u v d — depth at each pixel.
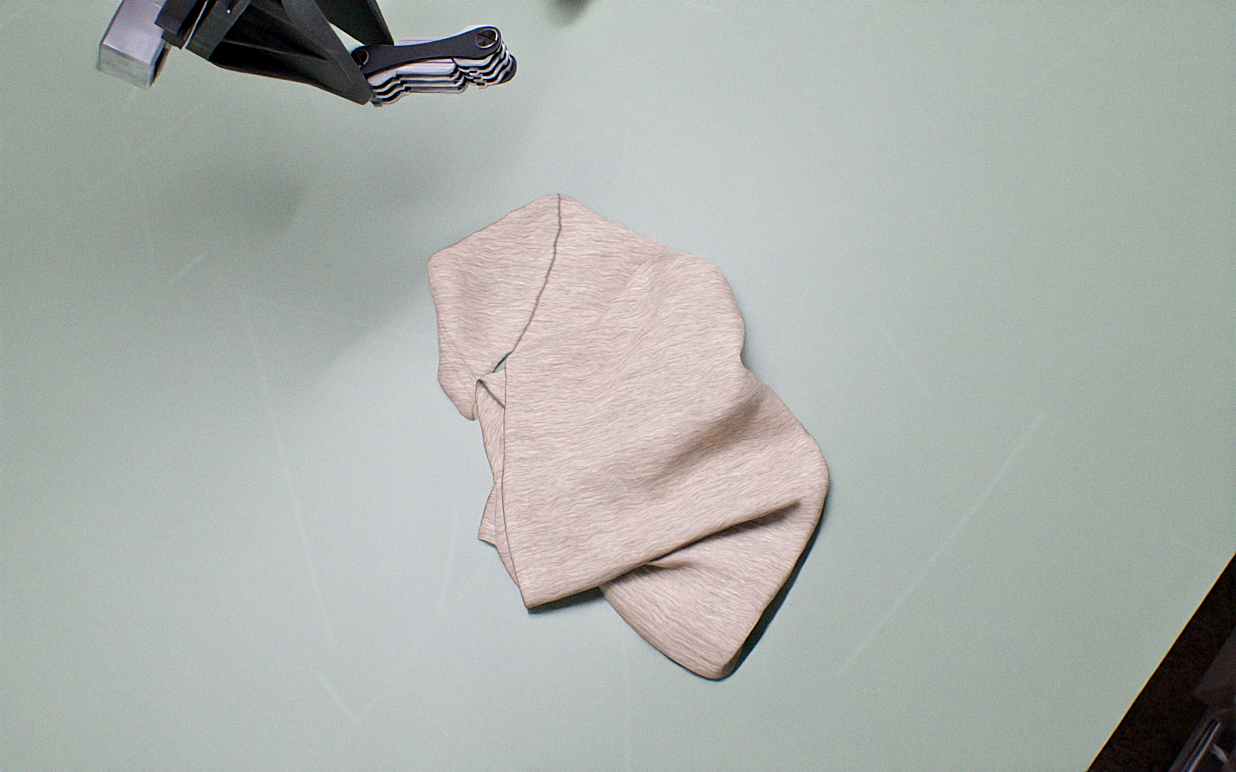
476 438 0.778
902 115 0.839
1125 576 0.747
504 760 0.721
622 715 0.728
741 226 0.817
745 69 0.851
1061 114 0.837
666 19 0.863
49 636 0.746
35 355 0.798
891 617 0.742
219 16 0.609
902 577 0.748
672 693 0.731
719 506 0.734
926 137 0.833
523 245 0.810
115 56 0.651
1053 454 0.769
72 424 0.784
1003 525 0.757
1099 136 0.832
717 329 0.747
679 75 0.850
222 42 0.650
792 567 0.739
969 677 0.731
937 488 0.764
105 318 0.805
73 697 0.735
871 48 0.854
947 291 0.801
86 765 0.724
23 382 0.793
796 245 0.812
